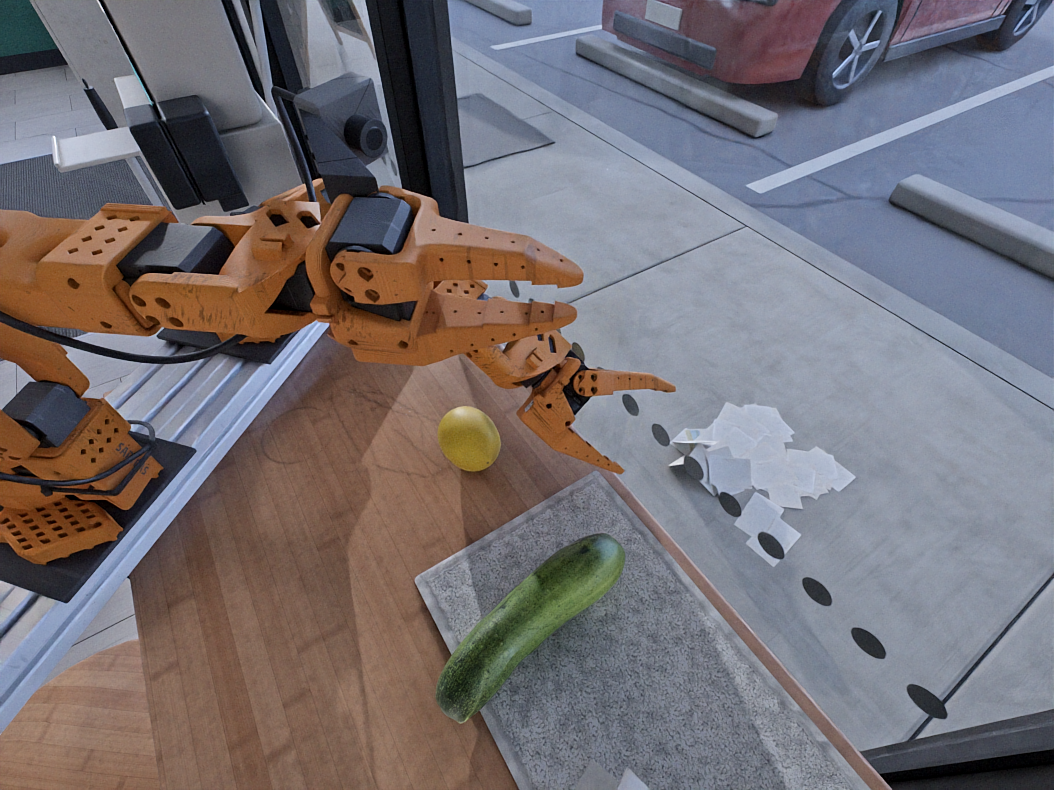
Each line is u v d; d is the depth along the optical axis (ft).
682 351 6.206
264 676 1.216
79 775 1.803
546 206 8.359
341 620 1.299
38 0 8.373
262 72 4.254
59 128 10.143
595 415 5.560
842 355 6.180
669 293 6.924
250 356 1.689
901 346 6.287
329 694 1.192
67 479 1.077
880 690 3.867
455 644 1.251
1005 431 5.456
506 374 1.238
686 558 1.410
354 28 12.478
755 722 1.150
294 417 1.718
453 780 1.090
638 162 9.380
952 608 4.262
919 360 6.133
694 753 1.112
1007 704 3.813
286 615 1.306
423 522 1.475
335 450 1.633
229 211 2.883
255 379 1.672
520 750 1.113
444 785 1.085
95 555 1.248
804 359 6.132
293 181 2.967
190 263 0.670
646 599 1.324
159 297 0.639
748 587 4.363
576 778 1.082
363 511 1.496
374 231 0.607
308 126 0.715
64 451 1.042
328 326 2.011
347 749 1.124
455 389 1.803
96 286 0.641
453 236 0.621
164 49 2.305
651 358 6.126
